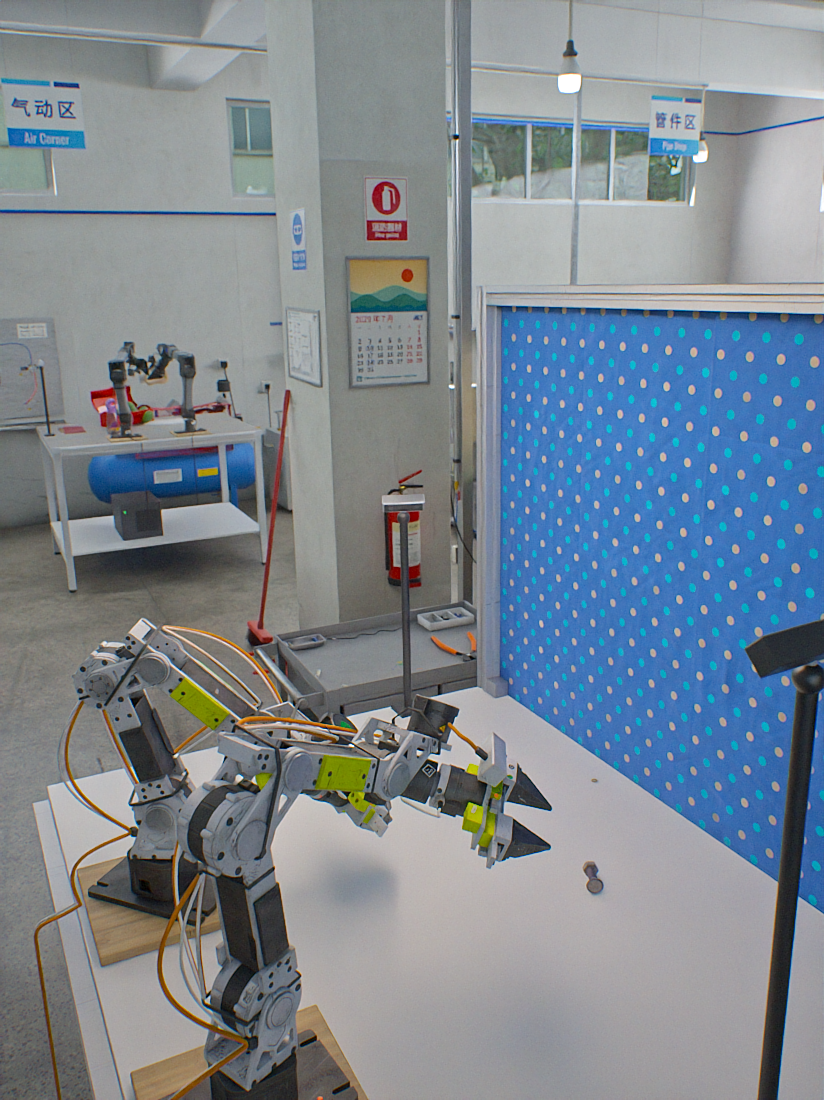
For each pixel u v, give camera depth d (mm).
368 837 1670
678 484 1606
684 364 1554
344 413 4103
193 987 1322
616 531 1776
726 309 1404
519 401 2012
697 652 1621
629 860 1589
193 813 978
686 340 1543
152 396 7518
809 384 1337
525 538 2065
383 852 1625
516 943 1396
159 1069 1163
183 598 5580
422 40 3868
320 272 3952
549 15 6491
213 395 7722
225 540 6824
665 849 1617
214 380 7697
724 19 7081
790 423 1376
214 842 952
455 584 5734
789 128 8756
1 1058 2272
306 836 1676
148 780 1429
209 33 5481
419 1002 1286
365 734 1222
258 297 7692
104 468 6925
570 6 4424
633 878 1541
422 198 4026
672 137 6032
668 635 1683
